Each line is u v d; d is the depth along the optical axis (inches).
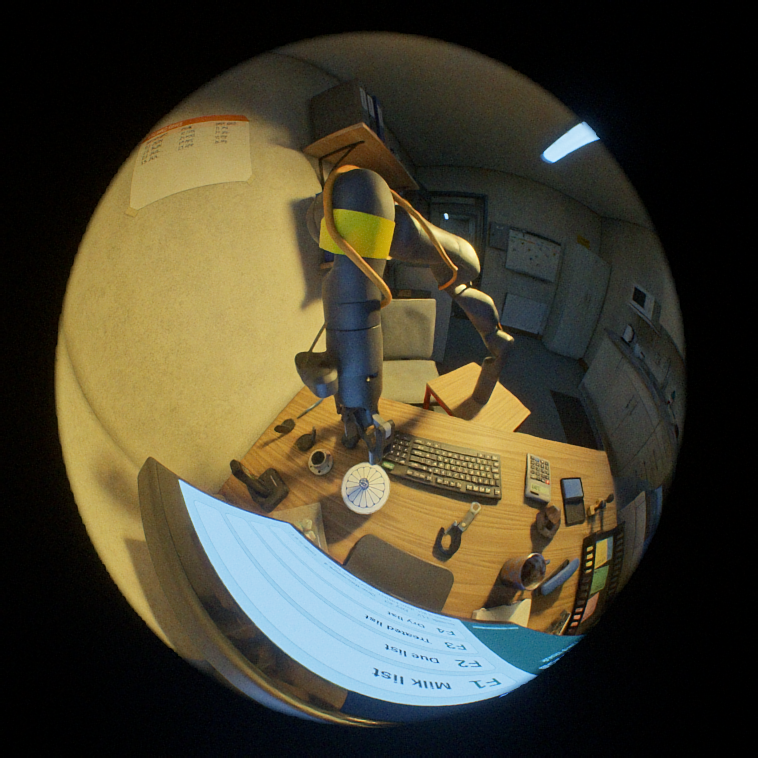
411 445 19.76
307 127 12.21
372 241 5.21
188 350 12.40
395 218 6.53
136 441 6.59
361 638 2.18
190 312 11.73
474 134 23.65
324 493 16.90
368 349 7.33
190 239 8.88
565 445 15.04
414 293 57.88
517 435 18.59
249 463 19.58
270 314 21.95
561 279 58.92
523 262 70.42
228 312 16.09
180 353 11.55
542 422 47.09
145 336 7.40
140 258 4.42
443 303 63.21
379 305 7.23
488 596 6.93
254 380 21.65
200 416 14.57
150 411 8.57
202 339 13.76
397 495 16.23
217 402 16.68
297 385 30.19
